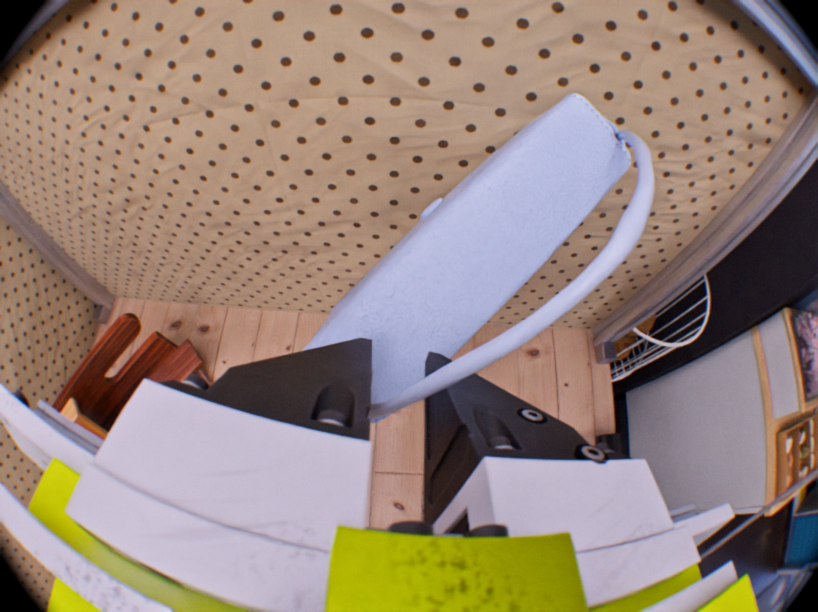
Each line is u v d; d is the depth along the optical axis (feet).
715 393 2.504
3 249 0.729
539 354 1.720
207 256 1.279
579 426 1.566
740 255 2.135
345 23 0.496
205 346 1.642
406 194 0.960
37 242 0.951
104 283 1.535
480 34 0.510
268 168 0.862
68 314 1.321
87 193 0.841
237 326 1.701
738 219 0.722
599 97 0.594
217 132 0.725
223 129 0.719
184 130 0.699
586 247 1.117
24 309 0.933
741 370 2.168
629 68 0.502
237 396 0.188
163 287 1.558
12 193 0.685
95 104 0.524
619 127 0.654
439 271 0.444
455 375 0.264
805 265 1.309
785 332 1.633
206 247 1.219
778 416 1.573
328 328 0.457
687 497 2.525
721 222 0.813
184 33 0.442
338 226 1.105
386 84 0.636
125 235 1.113
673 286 1.107
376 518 1.358
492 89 0.629
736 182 0.679
